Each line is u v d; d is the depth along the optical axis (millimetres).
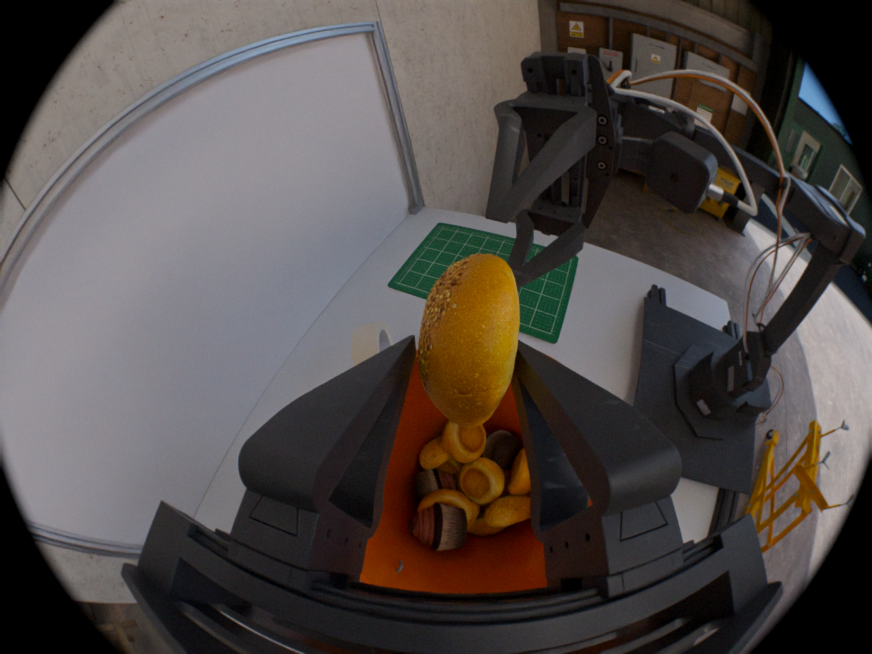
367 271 745
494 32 914
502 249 703
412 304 647
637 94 117
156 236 254
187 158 249
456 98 929
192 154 253
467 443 335
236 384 492
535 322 559
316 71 359
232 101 261
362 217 695
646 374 401
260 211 427
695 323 426
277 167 415
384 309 653
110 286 197
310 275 610
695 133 111
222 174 322
